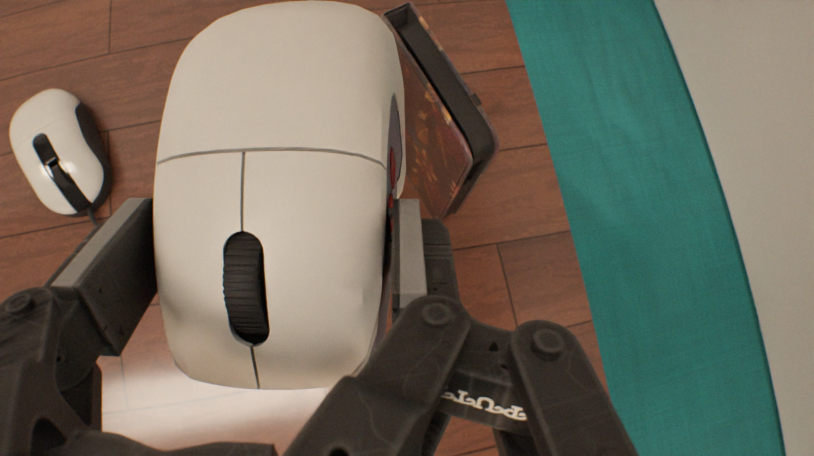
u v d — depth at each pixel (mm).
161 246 98
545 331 70
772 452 315
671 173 356
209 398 290
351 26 107
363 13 116
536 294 324
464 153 182
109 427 279
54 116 283
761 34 287
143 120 325
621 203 346
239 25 106
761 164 312
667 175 355
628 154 356
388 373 64
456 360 69
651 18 388
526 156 345
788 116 280
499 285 323
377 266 101
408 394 61
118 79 330
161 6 346
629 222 343
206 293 95
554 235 334
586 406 60
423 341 69
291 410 293
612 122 360
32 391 55
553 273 328
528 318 320
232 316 93
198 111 97
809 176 272
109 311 87
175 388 289
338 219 94
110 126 322
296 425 291
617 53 375
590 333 321
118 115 324
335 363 98
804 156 273
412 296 80
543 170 344
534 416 60
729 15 311
